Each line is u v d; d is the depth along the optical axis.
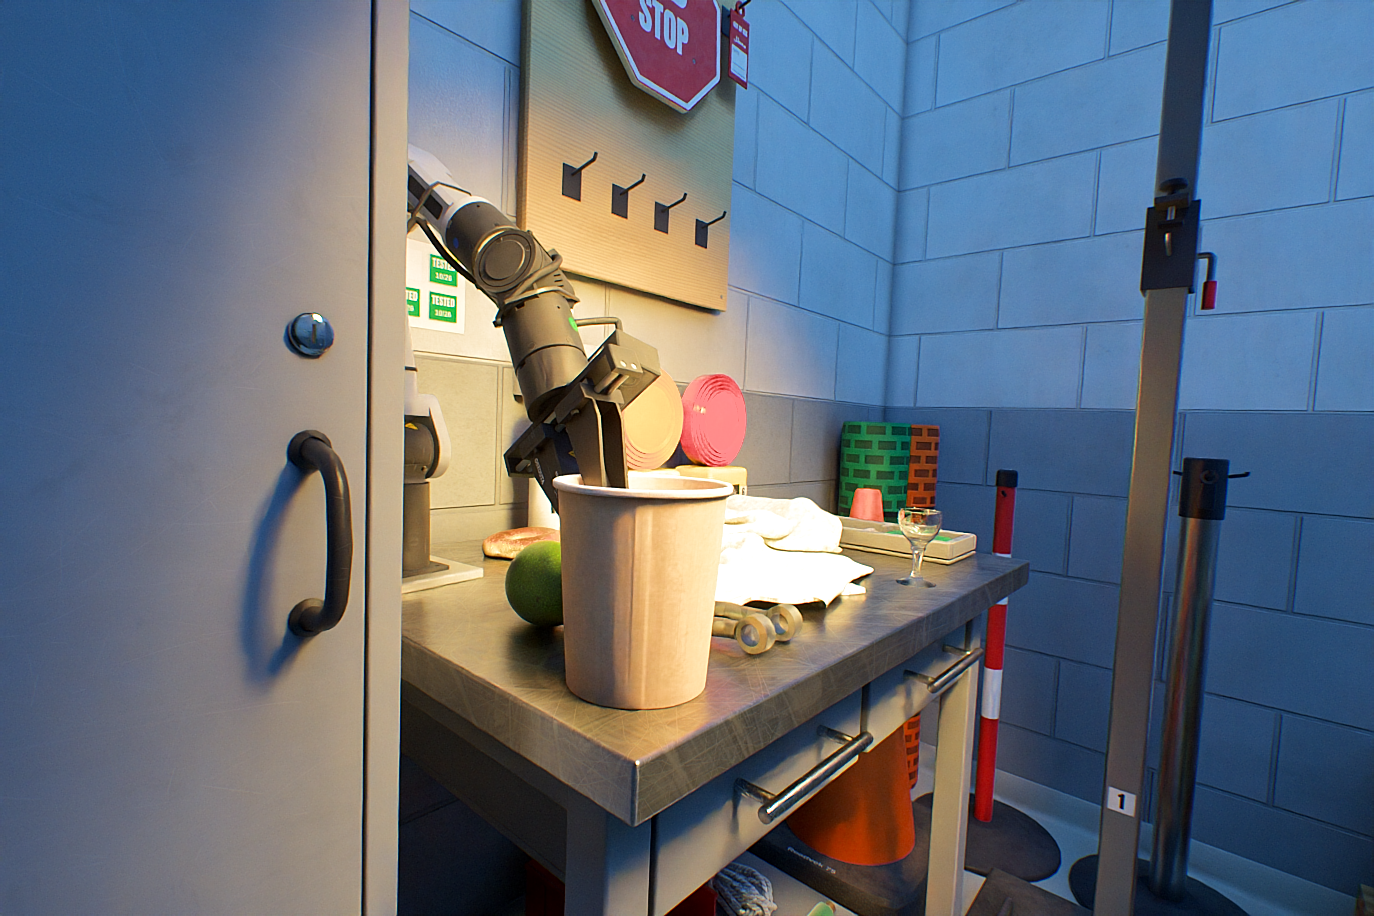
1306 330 1.320
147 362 0.286
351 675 0.362
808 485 1.622
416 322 0.835
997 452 1.720
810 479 1.627
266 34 0.310
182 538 0.300
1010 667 1.709
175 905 0.308
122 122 0.274
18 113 0.251
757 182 1.368
